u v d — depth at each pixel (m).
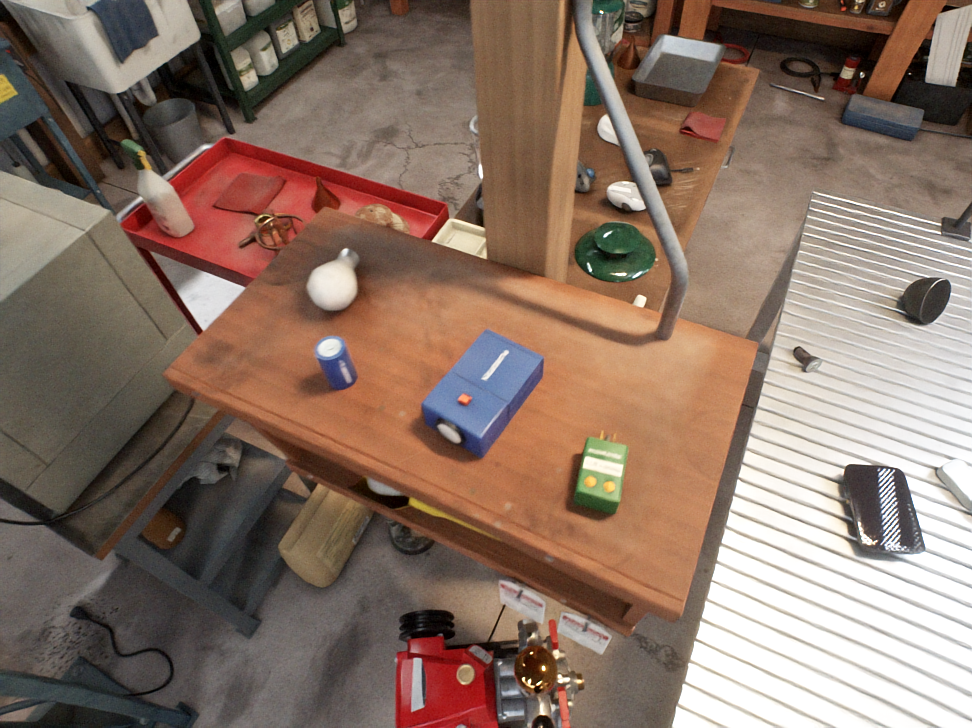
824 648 0.911
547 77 0.567
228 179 1.826
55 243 1.015
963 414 1.134
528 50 0.556
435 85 3.586
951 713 0.866
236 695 1.705
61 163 3.023
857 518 0.991
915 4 2.828
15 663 1.785
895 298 1.311
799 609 0.946
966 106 3.024
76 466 1.171
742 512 1.045
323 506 1.712
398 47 3.879
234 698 1.701
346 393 0.681
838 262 1.383
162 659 1.771
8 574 1.945
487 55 0.579
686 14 3.309
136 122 2.837
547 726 1.210
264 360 0.716
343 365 0.654
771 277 2.545
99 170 3.164
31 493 1.099
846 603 0.947
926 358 1.213
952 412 1.137
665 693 1.657
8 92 2.329
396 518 0.941
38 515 1.196
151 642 1.800
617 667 1.701
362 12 4.203
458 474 0.614
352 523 1.827
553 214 0.708
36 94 2.415
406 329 0.734
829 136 3.105
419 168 3.121
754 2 3.150
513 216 0.721
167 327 1.264
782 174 2.940
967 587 0.952
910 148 3.019
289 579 1.894
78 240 1.024
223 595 1.757
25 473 1.075
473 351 0.657
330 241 0.835
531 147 0.635
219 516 1.583
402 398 0.673
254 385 0.695
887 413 1.144
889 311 1.289
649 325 0.718
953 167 2.915
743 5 3.186
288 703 1.688
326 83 3.660
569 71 0.589
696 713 0.876
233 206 1.739
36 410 1.055
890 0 2.929
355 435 0.648
